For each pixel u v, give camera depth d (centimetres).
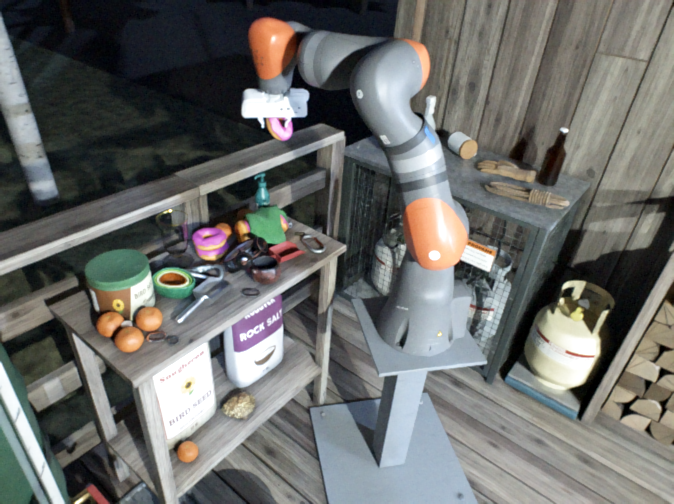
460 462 188.5
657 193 193.7
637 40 177.9
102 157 399.5
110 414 155.5
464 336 149.3
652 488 185.1
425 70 109.9
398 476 180.6
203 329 125.5
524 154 220.4
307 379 186.9
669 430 186.8
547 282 235.0
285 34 126.7
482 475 184.6
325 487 175.2
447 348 143.9
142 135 444.5
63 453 162.9
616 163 198.3
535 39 198.6
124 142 428.3
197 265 148.2
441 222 117.6
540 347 206.7
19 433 81.4
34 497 89.2
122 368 113.0
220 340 207.9
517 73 208.2
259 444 189.1
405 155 114.2
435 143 115.2
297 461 184.2
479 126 228.9
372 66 103.4
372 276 263.3
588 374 203.3
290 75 137.4
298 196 209.3
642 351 180.4
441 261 120.9
